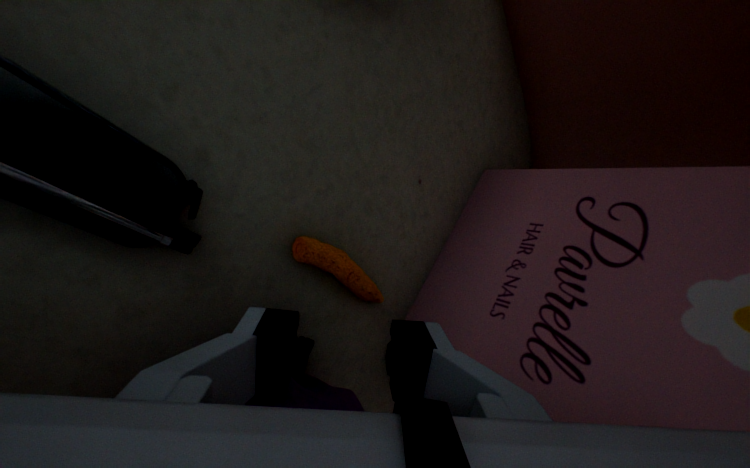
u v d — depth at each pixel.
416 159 0.181
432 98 0.182
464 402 0.072
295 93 0.122
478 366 0.074
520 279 0.175
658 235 0.151
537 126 0.285
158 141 0.094
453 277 0.200
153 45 0.089
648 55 0.202
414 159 0.180
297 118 0.124
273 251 0.127
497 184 0.226
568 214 0.182
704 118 0.213
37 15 0.073
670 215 0.153
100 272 0.090
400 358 0.081
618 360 0.132
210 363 0.063
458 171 0.216
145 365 0.102
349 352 0.171
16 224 0.077
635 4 0.184
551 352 0.146
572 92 0.246
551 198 0.195
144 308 0.099
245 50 0.106
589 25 0.204
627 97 0.229
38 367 0.084
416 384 0.083
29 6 0.072
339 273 0.142
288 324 0.082
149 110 0.091
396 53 0.155
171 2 0.090
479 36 0.205
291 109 0.122
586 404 0.129
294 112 0.123
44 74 0.076
